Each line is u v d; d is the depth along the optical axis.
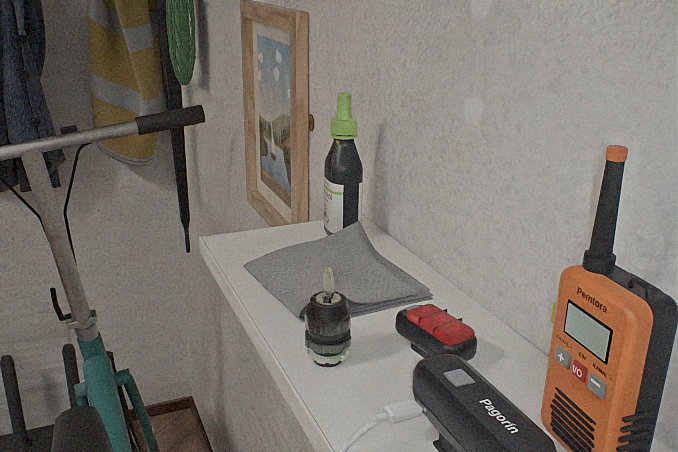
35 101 1.527
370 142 0.696
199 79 1.432
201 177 1.549
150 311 1.992
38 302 1.852
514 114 0.474
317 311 0.438
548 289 0.465
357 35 0.692
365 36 0.676
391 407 0.372
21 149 1.036
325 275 0.443
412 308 0.472
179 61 1.301
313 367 0.453
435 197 0.589
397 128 0.638
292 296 0.511
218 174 1.380
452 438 0.351
